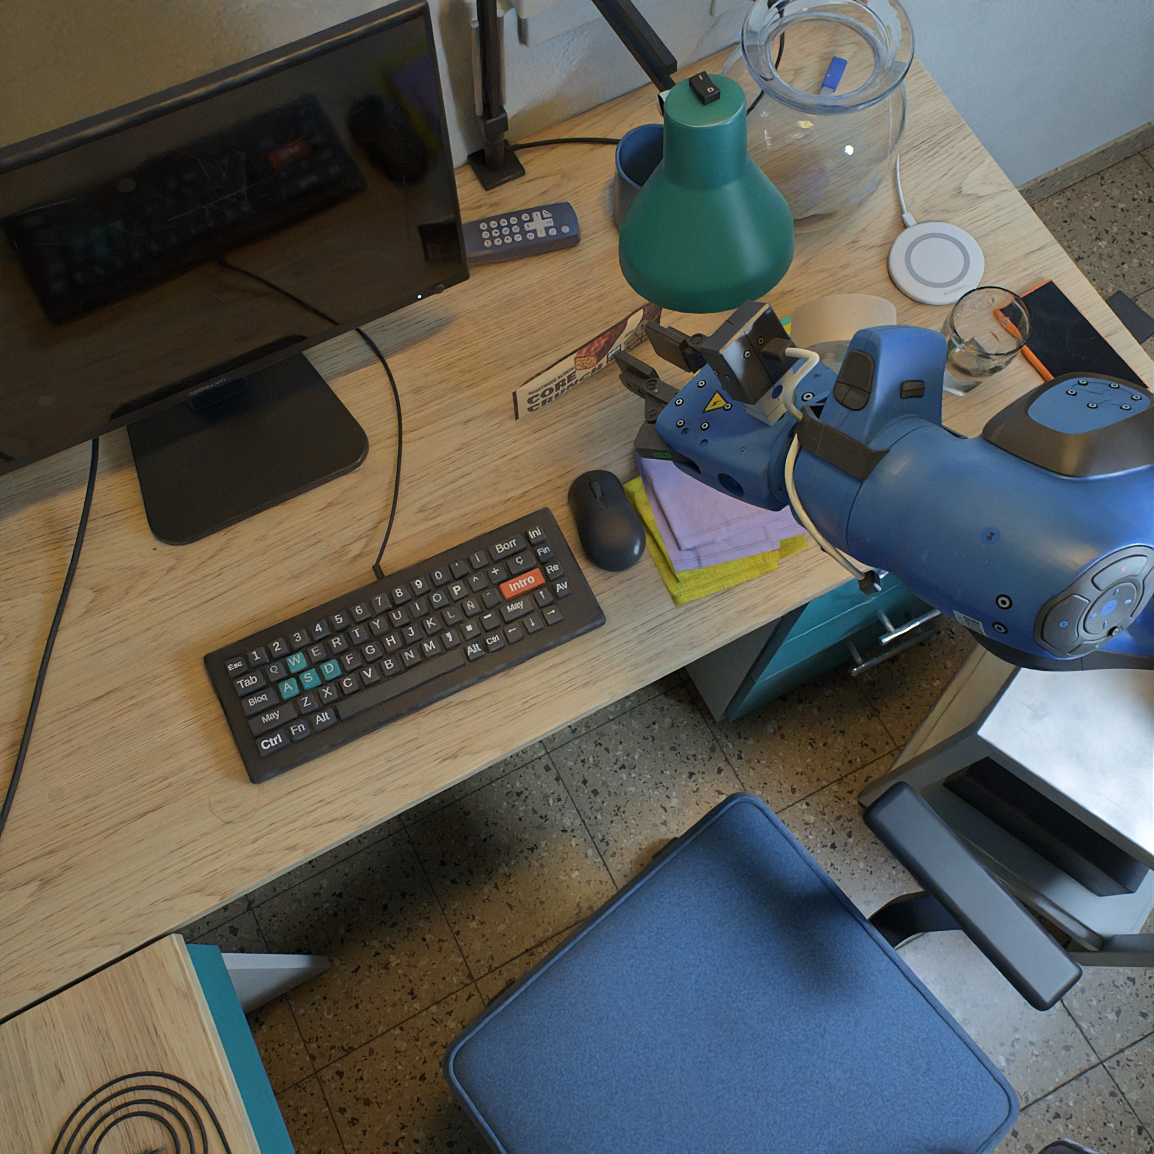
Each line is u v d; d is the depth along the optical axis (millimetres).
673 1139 1188
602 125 1284
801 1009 1229
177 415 1147
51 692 1063
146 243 859
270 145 832
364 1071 1635
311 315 1027
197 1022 969
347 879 1721
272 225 904
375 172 907
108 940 991
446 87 1160
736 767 1781
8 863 1012
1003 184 1258
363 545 1114
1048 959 1056
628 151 1185
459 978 1675
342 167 885
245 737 1032
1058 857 1554
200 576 1102
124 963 985
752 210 763
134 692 1063
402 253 1012
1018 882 1597
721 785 1771
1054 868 1589
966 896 1074
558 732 1798
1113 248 2103
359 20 788
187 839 1019
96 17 924
